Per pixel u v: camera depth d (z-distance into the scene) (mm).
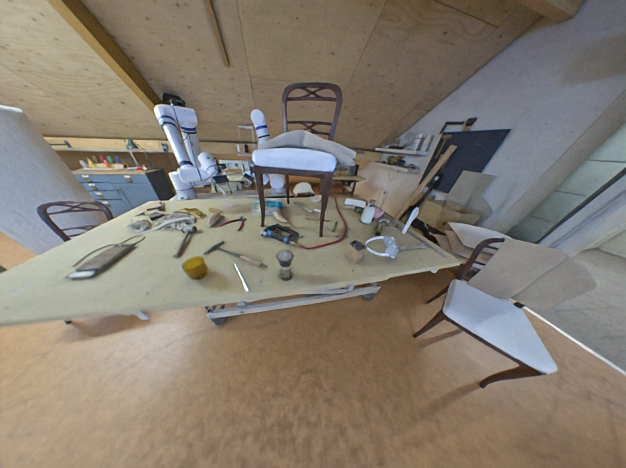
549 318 1259
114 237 754
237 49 1247
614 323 1235
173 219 890
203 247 735
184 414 704
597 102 943
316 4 1018
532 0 922
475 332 772
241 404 753
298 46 1262
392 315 1244
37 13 924
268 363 917
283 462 609
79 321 1023
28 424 626
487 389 843
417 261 737
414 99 1872
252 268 637
